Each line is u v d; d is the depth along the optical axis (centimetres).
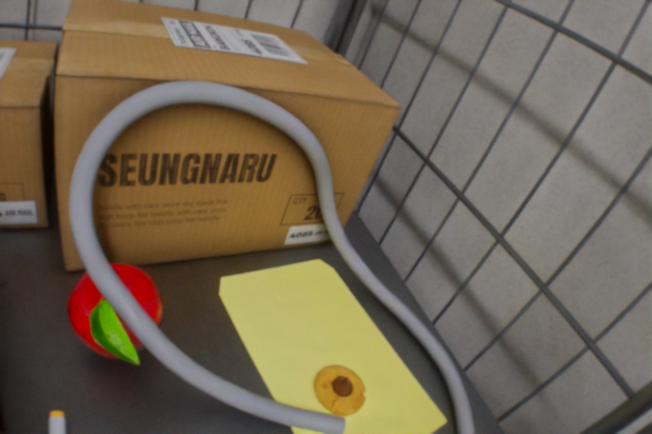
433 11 57.2
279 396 33.4
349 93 39.7
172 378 30.9
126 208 33.6
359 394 35.2
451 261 55.0
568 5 33.1
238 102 30.9
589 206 38.0
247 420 30.5
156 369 30.9
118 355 25.0
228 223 41.6
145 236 36.8
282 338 38.6
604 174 36.5
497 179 48.6
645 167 32.7
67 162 27.8
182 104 30.2
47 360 27.0
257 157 37.9
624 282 34.3
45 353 27.3
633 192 33.8
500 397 46.6
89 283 27.2
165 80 28.1
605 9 34.8
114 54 28.4
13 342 26.5
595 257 37.3
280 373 35.2
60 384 26.0
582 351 32.4
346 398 34.5
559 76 40.6
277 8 62.4
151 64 29.1
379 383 38.2
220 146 34.8
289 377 35.2
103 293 25.0
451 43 54.5
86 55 26.6
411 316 45.4
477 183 51.3
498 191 48.4
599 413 35.0
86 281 27.3
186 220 38.3
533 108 43.8
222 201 39.2
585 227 38.4
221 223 41.1
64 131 26.1
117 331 24.5
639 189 33.2
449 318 55.0
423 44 59.4
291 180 42.2
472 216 52.0
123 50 29.6
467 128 52.6
